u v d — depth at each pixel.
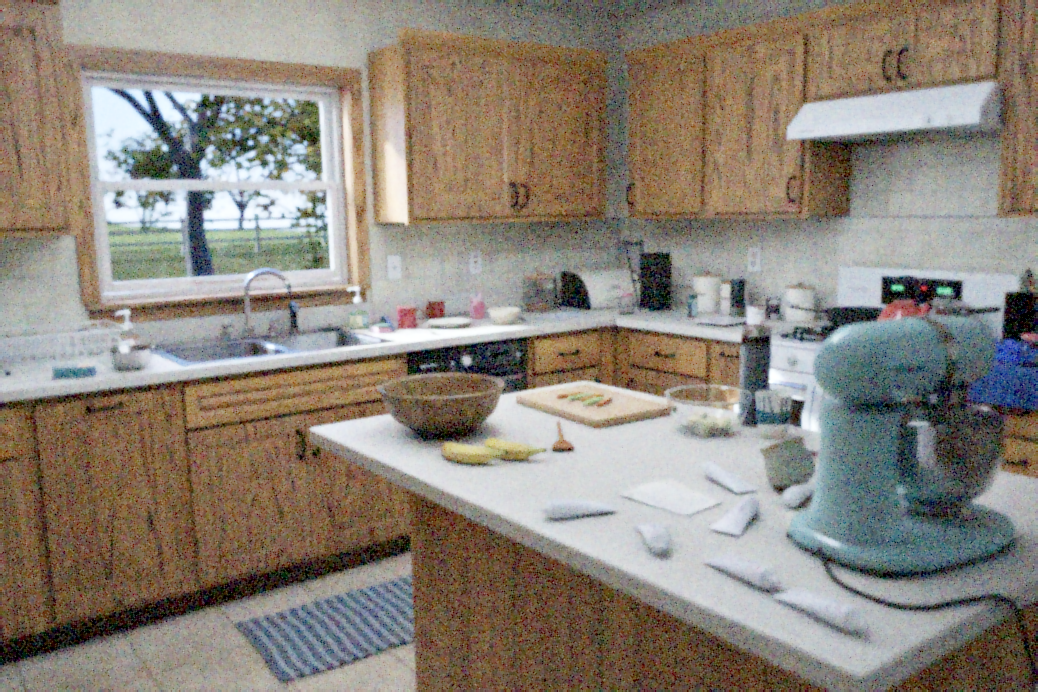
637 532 1.448
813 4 3.917
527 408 2.352
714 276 4.325
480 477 1.758
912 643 1.070
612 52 4.864
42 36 2.951
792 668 1.075
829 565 1.303
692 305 4.124
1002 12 3.008
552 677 1.911
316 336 3.850
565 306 4.720
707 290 4.333
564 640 1.863
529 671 1.979
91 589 2.959
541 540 1.458
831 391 1.286
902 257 3.699
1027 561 1.304
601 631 1.763
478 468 1.819
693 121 4.108
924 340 1.297
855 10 3.416
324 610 3.236
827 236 3.971
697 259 4.593
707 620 1.179
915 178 3.619
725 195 4.013
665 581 1.258
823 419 1.326
